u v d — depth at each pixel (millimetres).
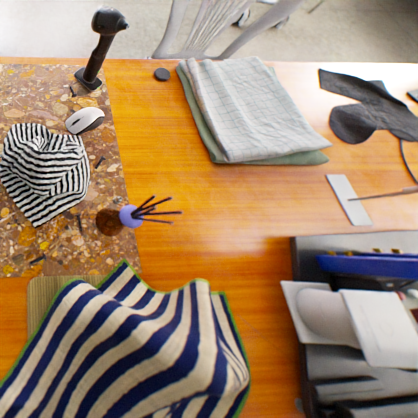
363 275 363
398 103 601
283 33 1828
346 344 365
